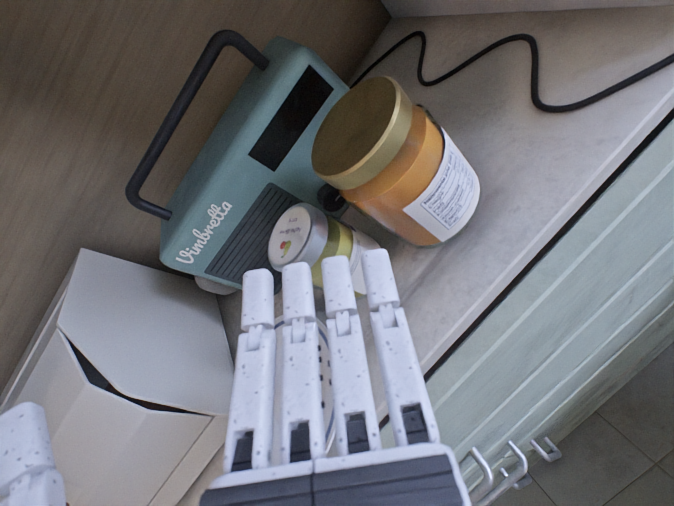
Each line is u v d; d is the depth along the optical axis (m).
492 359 0.210
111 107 0.322
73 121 0.315
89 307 0.302
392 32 0.383
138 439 0.269
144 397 0.262
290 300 0.143
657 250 0.260
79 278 0.324
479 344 0.207
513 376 0.256
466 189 0.197
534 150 0.209
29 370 0.301
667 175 0.175
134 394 0.258
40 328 0.355
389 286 0.141
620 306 0.293
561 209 0.185
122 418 0.259
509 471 0.624
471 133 0.249
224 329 0.402
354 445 0.104
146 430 0.268
